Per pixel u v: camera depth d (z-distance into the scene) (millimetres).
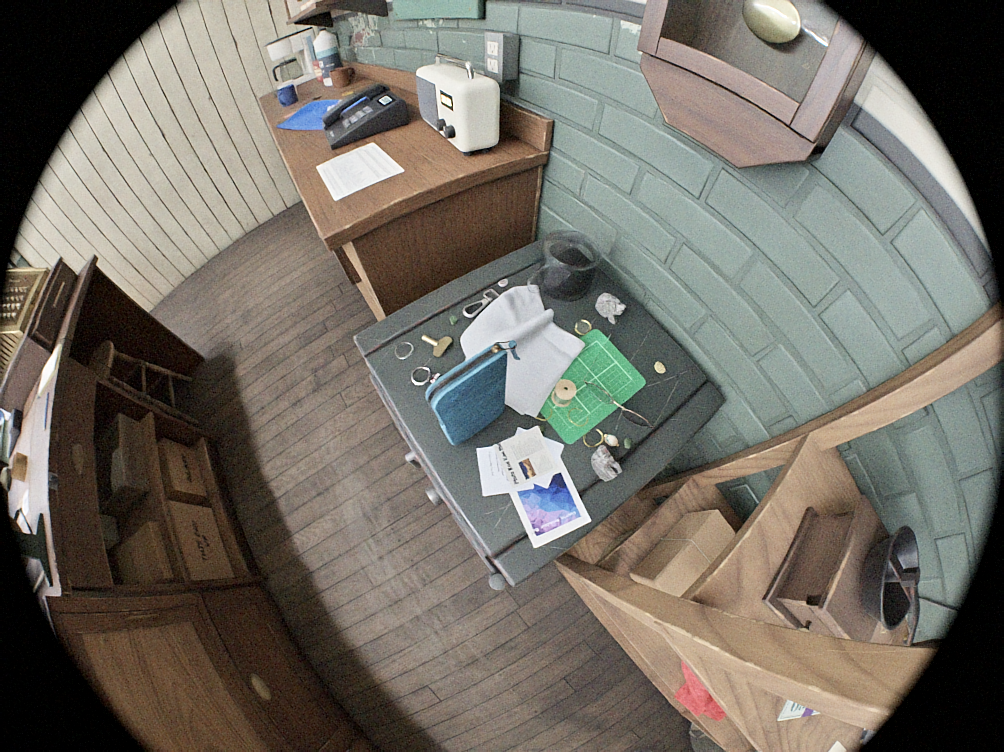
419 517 1115
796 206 251
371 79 859
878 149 114
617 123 389
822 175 196
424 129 588
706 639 193
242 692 458
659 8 142
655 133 352
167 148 880
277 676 628
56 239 545
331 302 1490
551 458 472
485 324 541
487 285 600
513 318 554
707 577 286
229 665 495
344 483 1153
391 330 558
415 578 1027
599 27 267
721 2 120
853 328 254
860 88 84
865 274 209
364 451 1206
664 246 481
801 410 388
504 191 598
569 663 902
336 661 870
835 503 304
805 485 319
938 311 130
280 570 998
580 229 634
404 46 610
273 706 506
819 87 96
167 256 1385
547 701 837
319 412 1264
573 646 930
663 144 355
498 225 676
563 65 370
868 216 170
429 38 520
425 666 891
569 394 471
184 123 849
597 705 821
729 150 222
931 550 163
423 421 494
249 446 1192
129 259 1143
